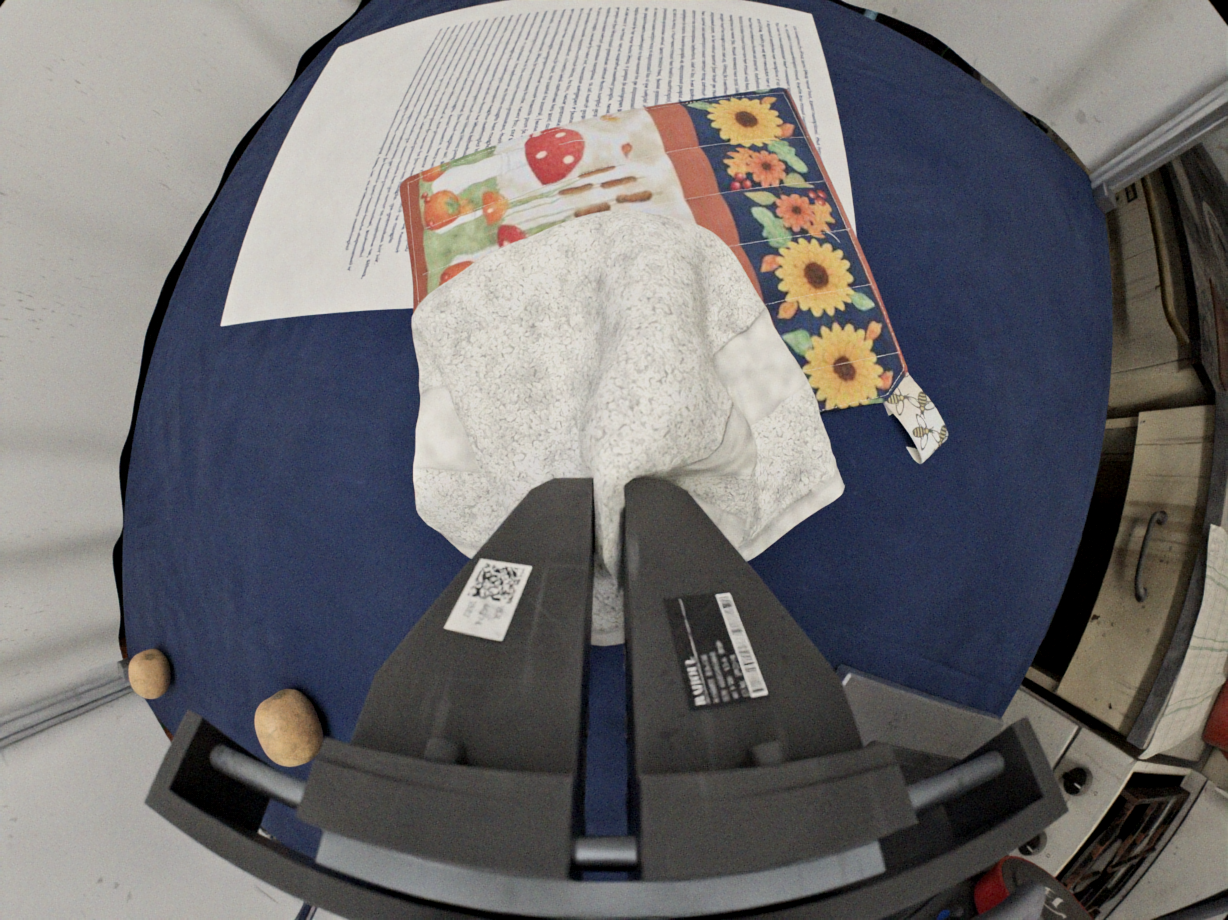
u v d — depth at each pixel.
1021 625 0.165
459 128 0.192
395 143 0.196
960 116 0.160
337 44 0.205
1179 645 0.137
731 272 0.150
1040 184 0.154
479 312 0.147
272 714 0.168
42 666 0.128
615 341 0.116
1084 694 0.258
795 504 0.171
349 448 0.199
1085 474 0.158
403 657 0.059
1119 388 0.313
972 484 0.169
